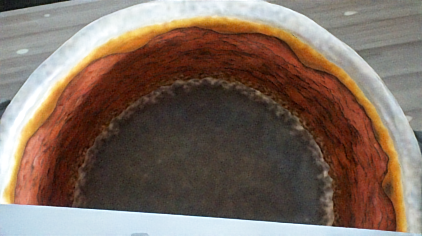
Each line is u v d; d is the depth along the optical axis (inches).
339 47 4.34
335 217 5.67
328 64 4.50
